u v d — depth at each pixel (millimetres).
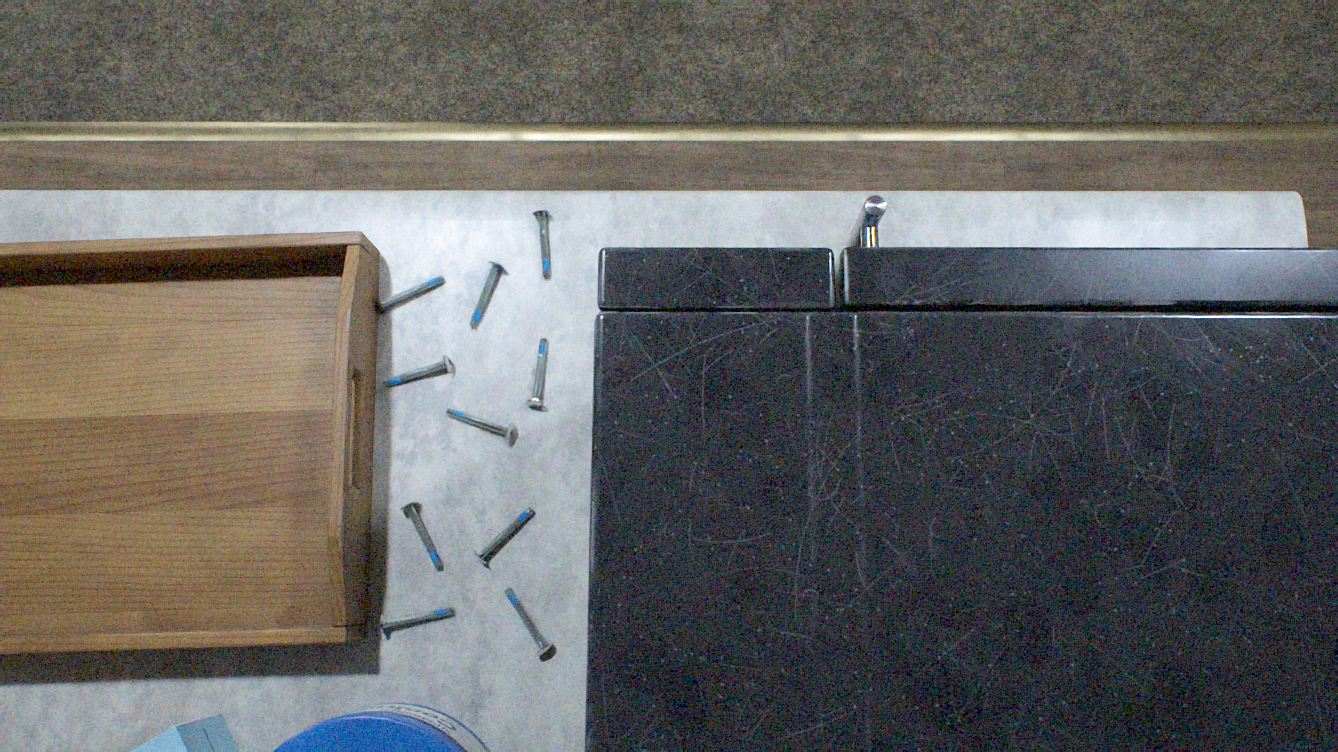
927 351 447
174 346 742
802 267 458
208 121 1773
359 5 1818
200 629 695
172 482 721
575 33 1803
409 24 1809
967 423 440
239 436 727
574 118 1769
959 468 436
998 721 415
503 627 707
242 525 714
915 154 1749
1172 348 447
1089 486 434
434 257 764
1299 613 423
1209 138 1750
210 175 1752
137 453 725
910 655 420
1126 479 435
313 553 710
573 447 733
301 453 724
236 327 744
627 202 771
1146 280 455
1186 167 1740
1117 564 427
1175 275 455
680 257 459
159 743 631
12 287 752
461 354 748
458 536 720
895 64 1785
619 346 449
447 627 707
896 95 1773
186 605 703
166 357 740
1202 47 1787
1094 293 454
